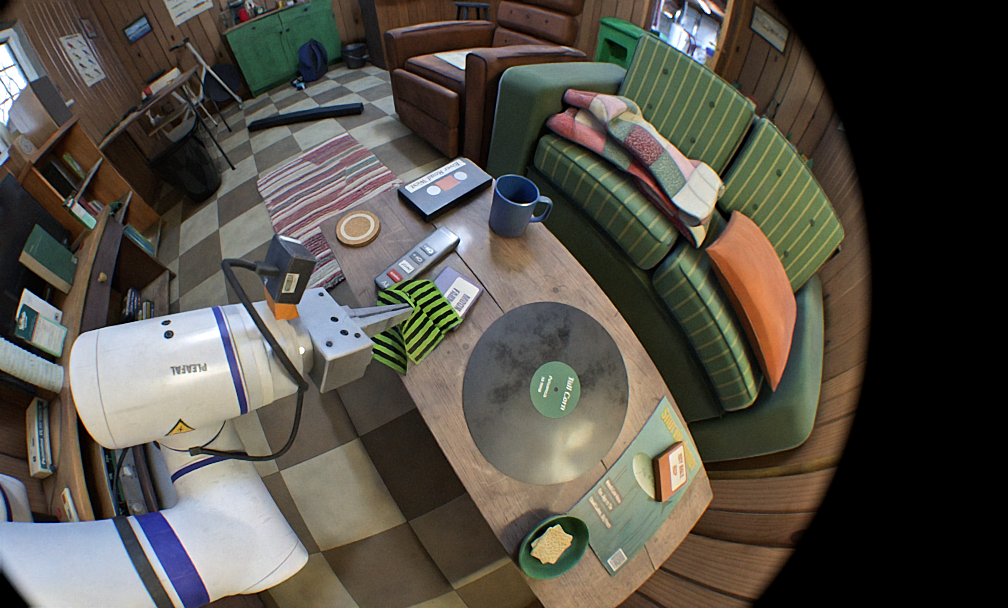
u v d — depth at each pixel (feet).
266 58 6.349
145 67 4.698
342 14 6.897
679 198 1.291
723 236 1.063
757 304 0.718
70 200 1.627
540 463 1.008
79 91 2.232
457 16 4.917
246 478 0.673
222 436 0.718
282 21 5.474
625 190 1.675
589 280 1.400
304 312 0.872
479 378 1.255
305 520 2.058
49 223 1.532
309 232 3.721
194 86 6.516
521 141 2.361
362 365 0.876
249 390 0.605
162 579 0.218
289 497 2.188
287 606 1.477
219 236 4.070
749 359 0.803
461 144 3.756
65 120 1.553
